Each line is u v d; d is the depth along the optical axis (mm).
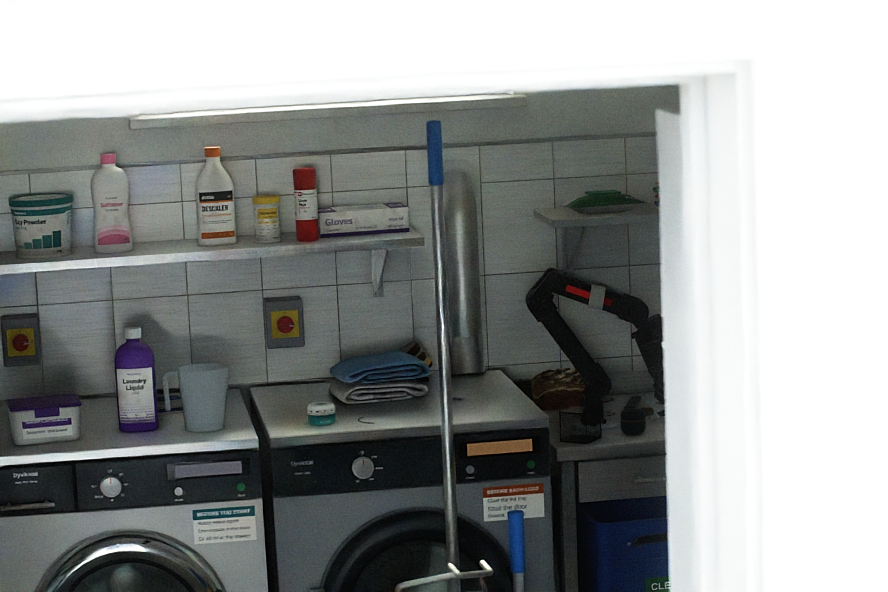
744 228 1679
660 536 5843
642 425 5923
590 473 5849
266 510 5890
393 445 5671
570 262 6359
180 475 5601
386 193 6298
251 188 6240
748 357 1694
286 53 1597
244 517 5647
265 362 6315
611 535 5878
